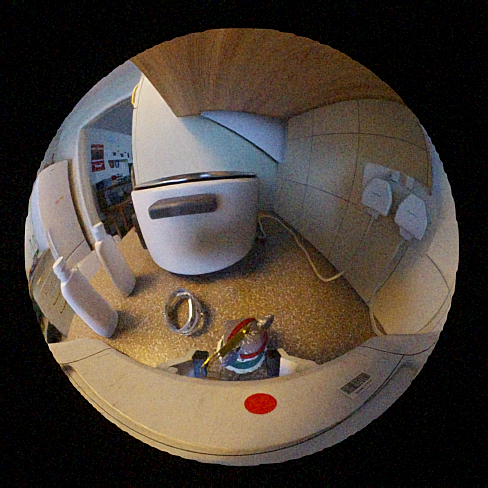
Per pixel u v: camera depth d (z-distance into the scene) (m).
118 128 1.106
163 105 0.212
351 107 0.087
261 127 0.318
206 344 0.130
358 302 0.167
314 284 0.215
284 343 0.132
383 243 0.130
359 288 0.182
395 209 0.086
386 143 0.069
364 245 0.172
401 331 0.064
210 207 0.112
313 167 0.270
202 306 0.177
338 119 0.135
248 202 0.178
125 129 1.320
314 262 0.269
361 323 0.131
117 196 1.642
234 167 0.424
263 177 0.468
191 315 0.130
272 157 0.425
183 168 0.381
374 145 0.094
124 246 0.293
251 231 0.221
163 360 0.100
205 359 0.067
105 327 0.091
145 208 0.131
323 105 0.143
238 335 0.073
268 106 0.222
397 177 0.066
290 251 0.302
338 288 0.202
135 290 0.181
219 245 0.178
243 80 0.112
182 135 0.309
